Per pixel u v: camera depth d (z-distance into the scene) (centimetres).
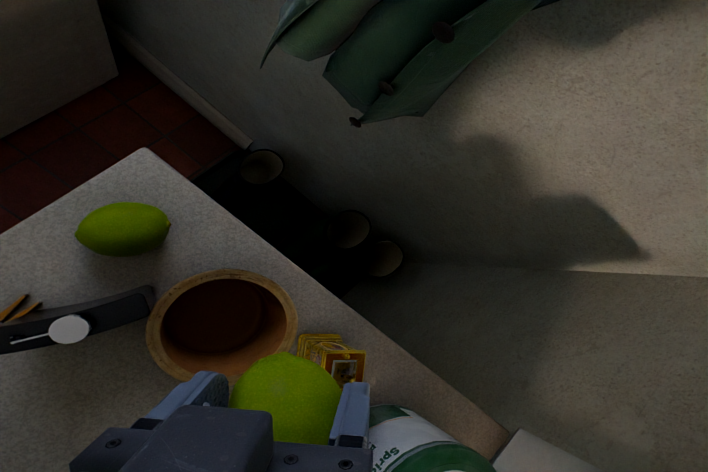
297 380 20.5
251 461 11.8
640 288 65.1
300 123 97.1
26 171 112.4
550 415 56.1
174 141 127.2
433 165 78.2
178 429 12.7
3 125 103.3
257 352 38.1
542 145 57.4
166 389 40.6
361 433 16.2
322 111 86.3
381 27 32.9
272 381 20.3
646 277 66.3
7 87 90.5
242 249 44.3
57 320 28.1
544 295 78.3
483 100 57.0
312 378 21.0
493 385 67.0
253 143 128.4
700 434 43.5
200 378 19.9
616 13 38.2
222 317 42.9
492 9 28.0
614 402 52.1
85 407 38.0
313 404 19.9
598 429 50.5
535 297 79.4
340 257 124.4
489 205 78.0
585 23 40.6
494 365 70.7
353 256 114.5
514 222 77.7
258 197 135.6
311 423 19.4
